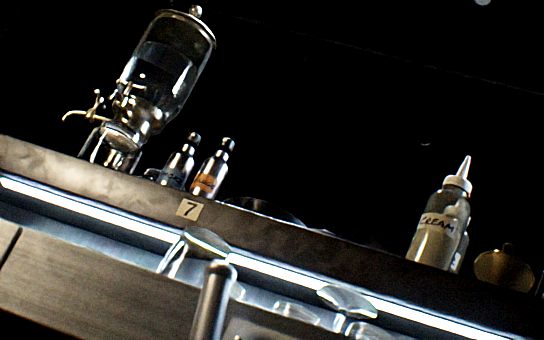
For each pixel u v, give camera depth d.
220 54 6.631
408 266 1.698
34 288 1.273
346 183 7.126
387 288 1.684
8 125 7.795
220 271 1.185
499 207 6.663
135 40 6.875
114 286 1.262
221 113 7.096
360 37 6.012
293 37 6.239
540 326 1.617
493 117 6.064
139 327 1.231
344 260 1.718
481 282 1.667
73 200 1.862
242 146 7.287
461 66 5.860
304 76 6.465
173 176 1.892
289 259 1.732
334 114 6.624
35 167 1.884
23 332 1.373
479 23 5.569
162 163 7.487
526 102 5.866
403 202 7.030
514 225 6.740
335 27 6.033
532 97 5.818
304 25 6.124
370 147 6.728
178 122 7.381
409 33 5.832
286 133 6.973
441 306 1.656
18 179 1.889
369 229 7.012
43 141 7.690
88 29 6.991
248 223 1.774
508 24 5.492
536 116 5.917
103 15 6.813
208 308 1.165
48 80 7.650
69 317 1.248
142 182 1.841
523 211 6.597
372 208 7.224
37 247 1.301
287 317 1.214
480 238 6.991
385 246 6.931
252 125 7.057
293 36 6.233
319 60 6.299
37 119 7.860
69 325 1.243
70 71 7.448
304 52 6.299
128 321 1.237
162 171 1.905
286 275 1.749
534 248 6.839
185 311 1.234
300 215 7.121
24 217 1.977
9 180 1.900
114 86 7.366
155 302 1.245
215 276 1.184
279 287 1.820
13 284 1.280
